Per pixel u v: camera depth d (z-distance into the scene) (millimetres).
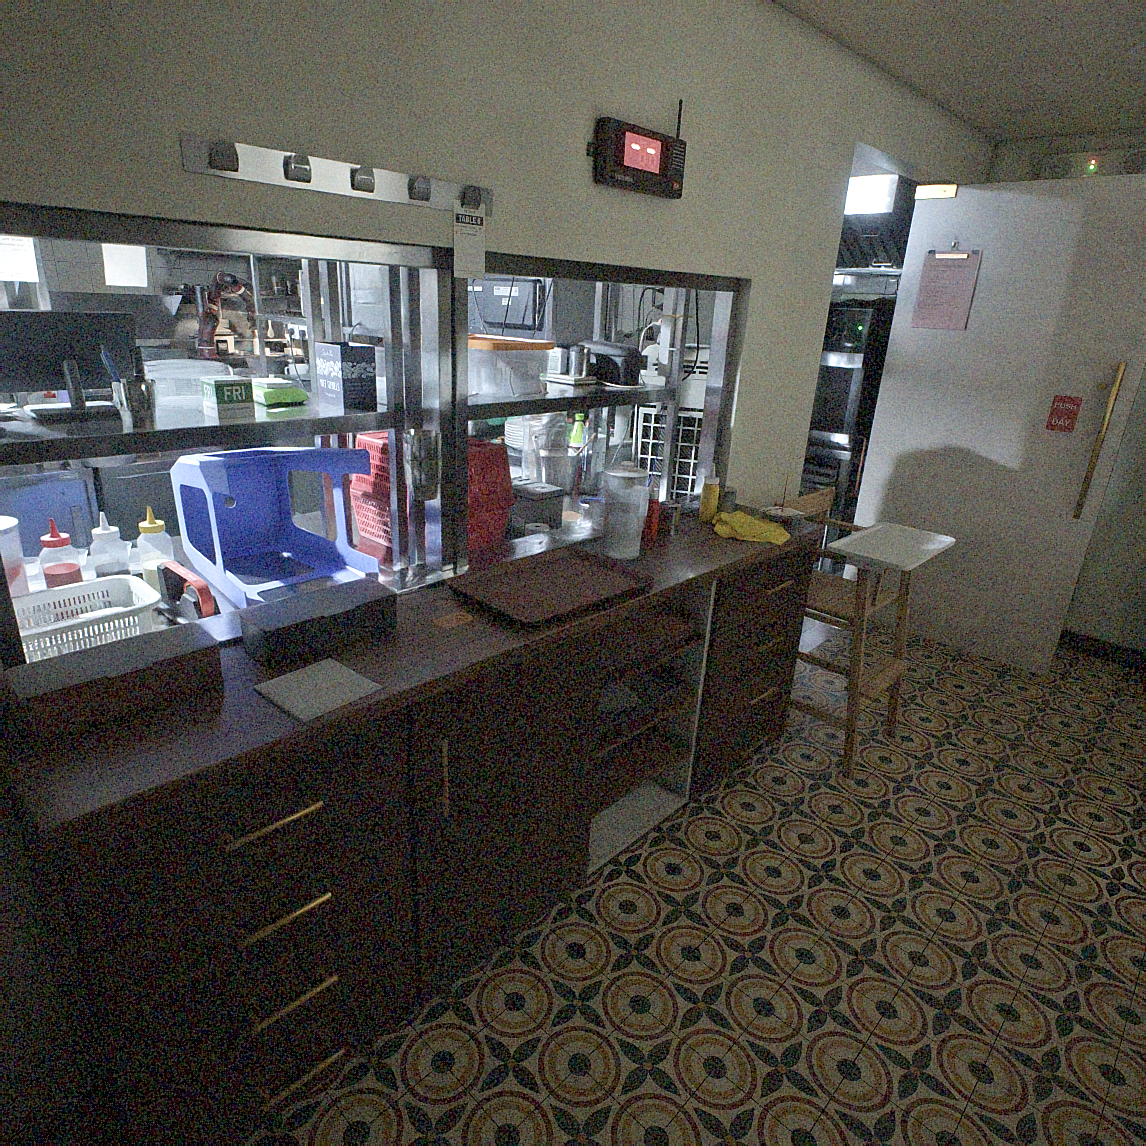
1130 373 2805
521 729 1492
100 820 915
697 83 1817
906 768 2558
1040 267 2927
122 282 1548
